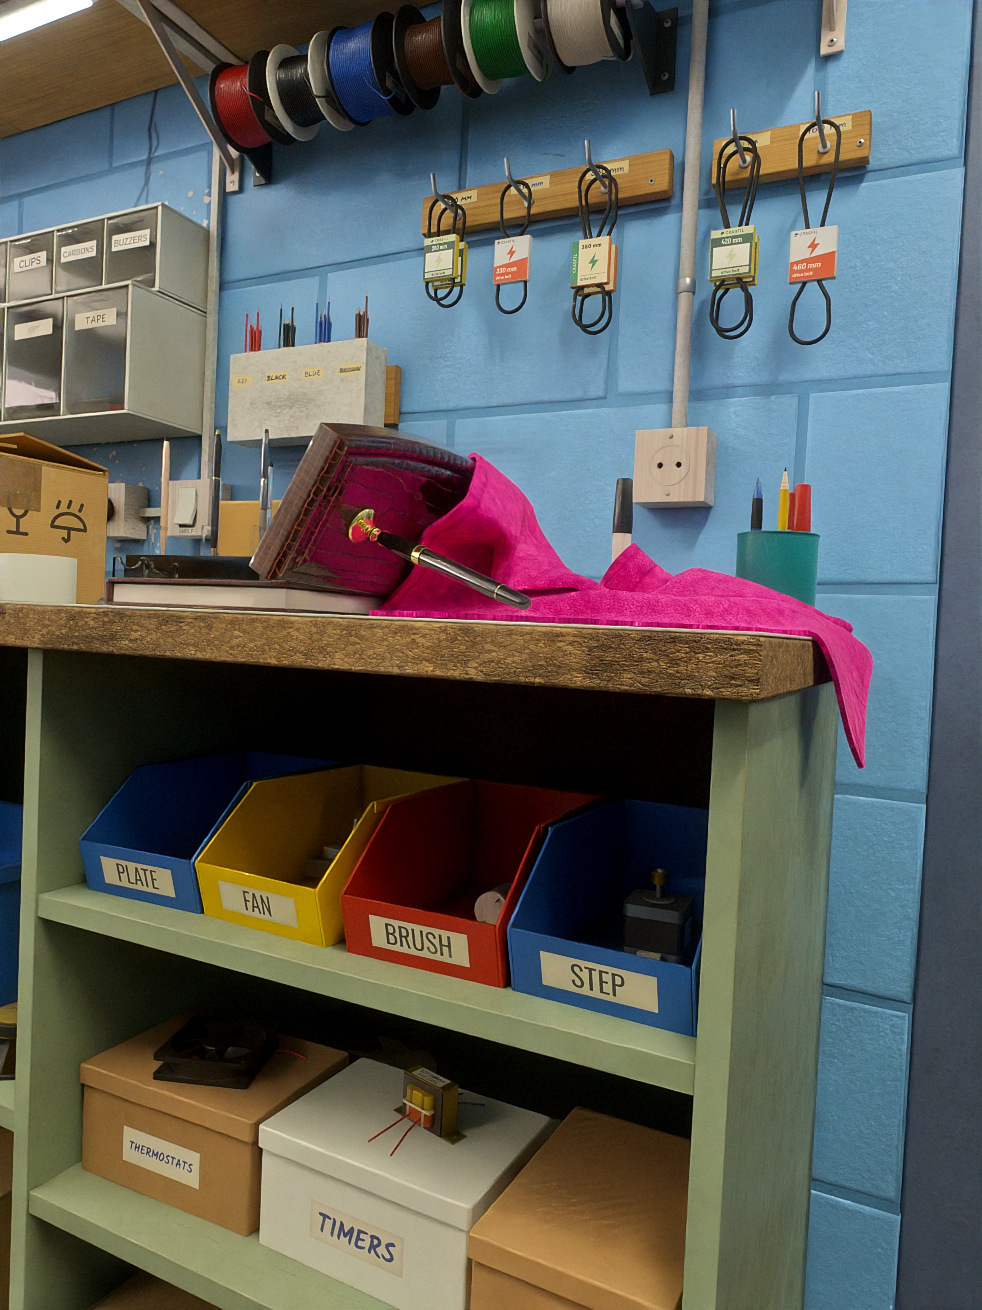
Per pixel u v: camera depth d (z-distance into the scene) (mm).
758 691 433
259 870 731
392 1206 618
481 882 783
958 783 847
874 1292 872
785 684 501
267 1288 630
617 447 985
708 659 443
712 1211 473
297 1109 696
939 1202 856
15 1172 727
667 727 941
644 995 520
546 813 756
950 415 849
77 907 695
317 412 1091
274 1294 624
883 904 868
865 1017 877
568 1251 549
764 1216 614
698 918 699
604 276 926
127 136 1317
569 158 1009
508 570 719
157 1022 836
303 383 1100
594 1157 650
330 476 564
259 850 729
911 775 857
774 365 911
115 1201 715
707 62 940
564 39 895
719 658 440
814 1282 897
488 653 497
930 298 847
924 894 860
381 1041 971
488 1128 681
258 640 570
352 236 1139
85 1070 748
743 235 863
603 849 690
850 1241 882
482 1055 991
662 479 919
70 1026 750
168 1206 712
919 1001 862
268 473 928
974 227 838
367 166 1129
